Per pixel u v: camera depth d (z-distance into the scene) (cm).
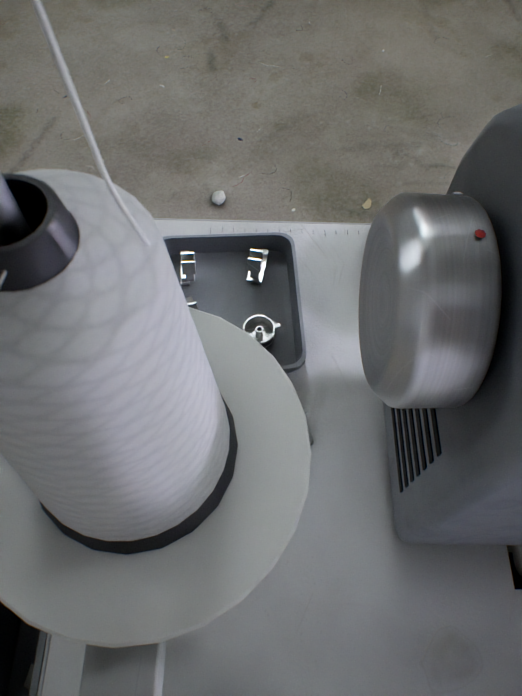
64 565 16.0
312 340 43.6
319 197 150.1
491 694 32.7
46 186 8.2
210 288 45.3
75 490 12.0
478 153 22.4
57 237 8.1
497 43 183.6
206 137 159.9
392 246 20.8
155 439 11.3
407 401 21.0
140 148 157.2
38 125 160.6
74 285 8.4
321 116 165.1
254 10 189.0
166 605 15.6
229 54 177.7
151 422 10.7
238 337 19.7
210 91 169.2
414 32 185.3
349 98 169.2
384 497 37.9
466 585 35.4
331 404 41.1
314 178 153.3
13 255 7.7
